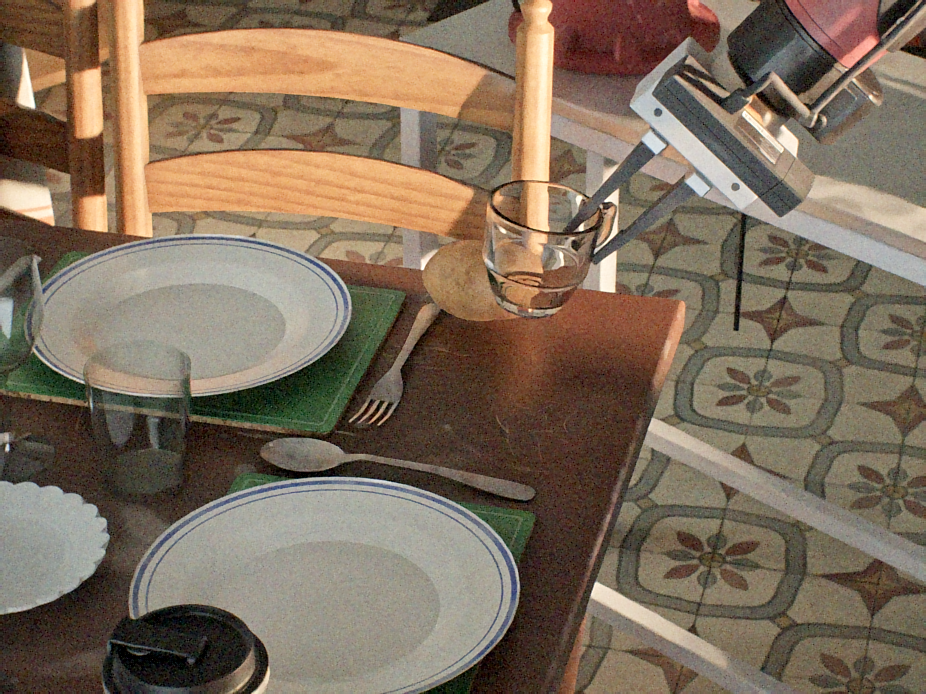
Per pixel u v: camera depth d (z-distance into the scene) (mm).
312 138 3891
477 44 2348
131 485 1683
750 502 2994
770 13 1625
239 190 2203
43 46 2245
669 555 2896
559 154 3841
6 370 1805
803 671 2704
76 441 1732
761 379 3249
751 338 3341
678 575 2861
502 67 2301
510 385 1799
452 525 1598
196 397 1772
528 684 1493
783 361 3288
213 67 2154
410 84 2119
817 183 2089
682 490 3017
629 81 2273
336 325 1824
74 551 1586
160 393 1738
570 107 2230
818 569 2872
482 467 1703
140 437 1737
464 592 1542
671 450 2753
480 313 1842
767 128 1656
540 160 2104
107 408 1769
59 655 1518
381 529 1607
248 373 1770
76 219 2296
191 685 1258
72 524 1610
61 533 1607
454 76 2101
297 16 4326
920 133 2176
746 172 1601
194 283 1911
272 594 1556
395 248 3568
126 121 2177
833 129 1643
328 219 3648
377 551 1596
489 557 1566
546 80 2074
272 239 3592
